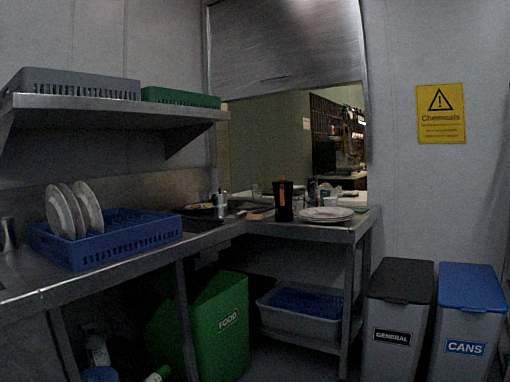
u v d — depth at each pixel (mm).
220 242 1305
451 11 1287
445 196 1456
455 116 1371
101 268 839
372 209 1522
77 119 1146
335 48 1654
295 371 1569
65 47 1342
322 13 1659
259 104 2939
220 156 2302
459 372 987
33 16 1172
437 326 1037
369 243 1652
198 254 1315
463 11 1253
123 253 1007
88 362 1309
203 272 1765
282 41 1831
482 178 1336
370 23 1540
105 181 1582
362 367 1240
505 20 1143
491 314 907
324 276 1910
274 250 2096
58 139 1363
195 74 2183
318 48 1710
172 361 1424
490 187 1317
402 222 1603
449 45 1330
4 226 1046
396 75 1514
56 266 905
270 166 3140
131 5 1655
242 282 1519
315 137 4153
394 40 1486
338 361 1619
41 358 653
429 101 1435
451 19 1297
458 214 1425
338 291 1790
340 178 3899
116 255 982
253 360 1697
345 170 3888
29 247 1122
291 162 3546
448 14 1299
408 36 1440
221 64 2114
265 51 1907
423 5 1361
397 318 1120
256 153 2913
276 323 1647
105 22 1522
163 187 1942
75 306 1434
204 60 2228
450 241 1462
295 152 3633
